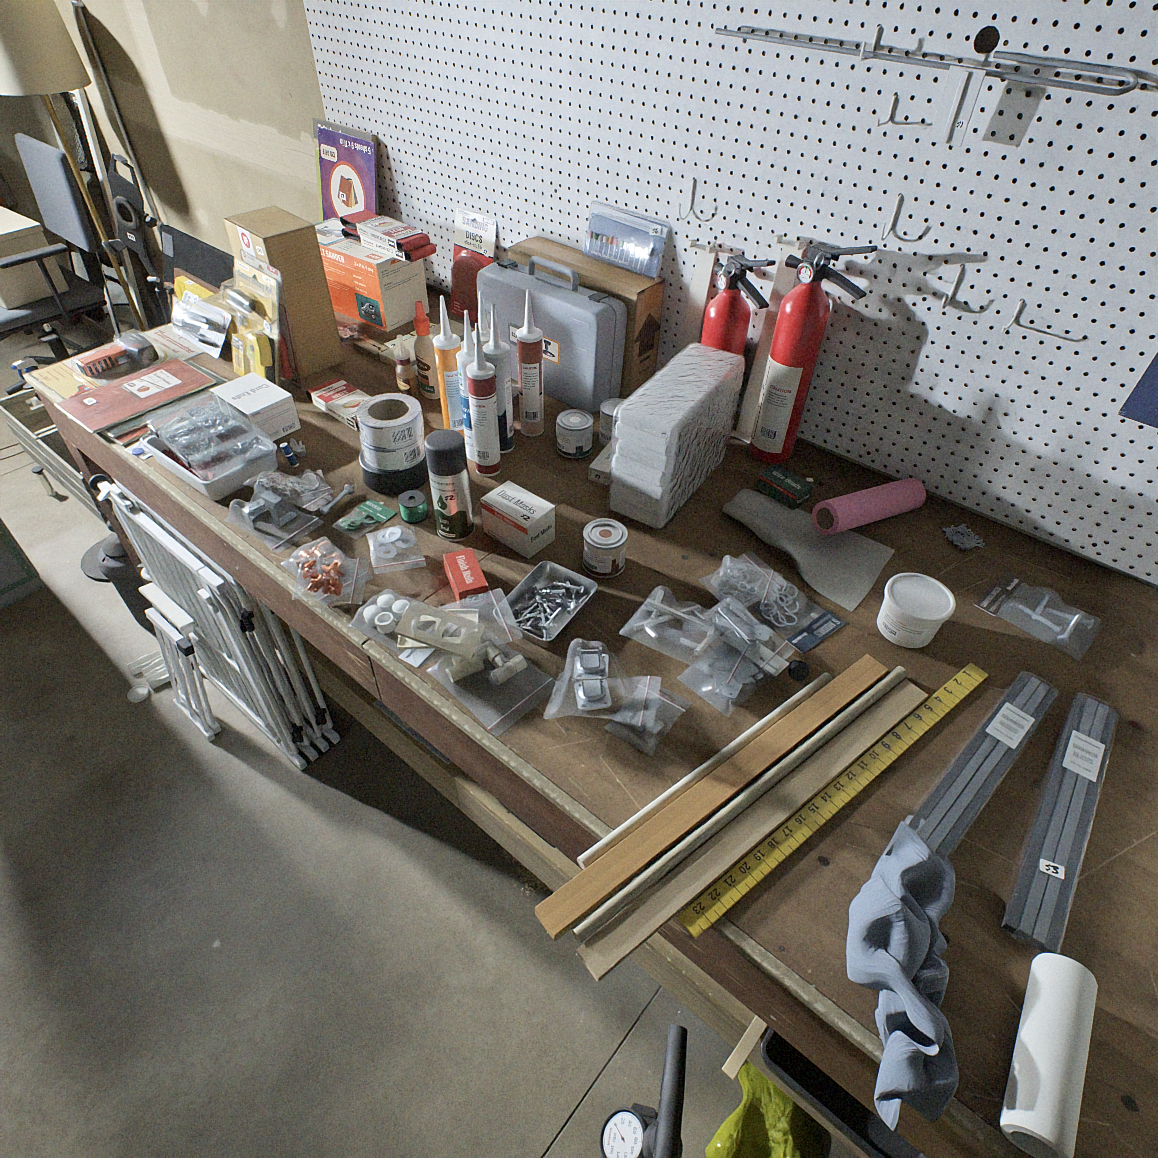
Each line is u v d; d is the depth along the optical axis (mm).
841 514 1219
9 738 2004
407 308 1854
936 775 956
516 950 1639
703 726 1003
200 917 1675
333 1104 1428
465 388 1329
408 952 1631
